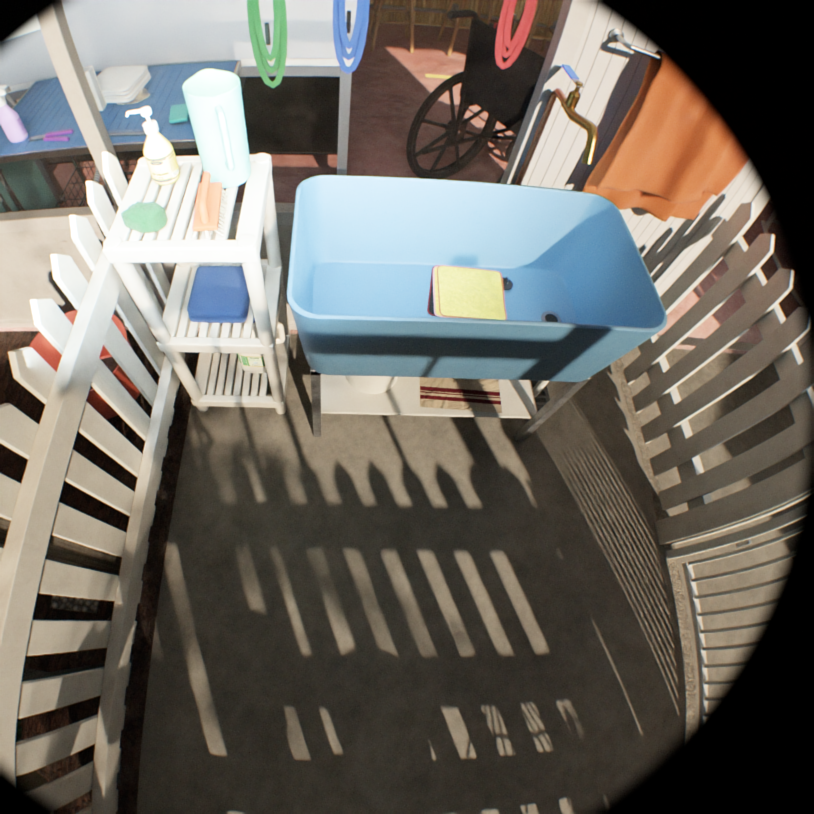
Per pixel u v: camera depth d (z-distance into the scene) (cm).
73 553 107.5
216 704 125.5
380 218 124.3
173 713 123.9
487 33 156.8
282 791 114.8
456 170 235.5
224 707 125.2
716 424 124.9
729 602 136.8
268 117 224.4
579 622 136.4
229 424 168.1
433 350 104.9
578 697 125.8
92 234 101.3
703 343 130.7
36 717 120.7
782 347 98.5
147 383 139.3
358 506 154.1
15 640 69.6
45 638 84.1
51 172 212.7
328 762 118.7
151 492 134.9
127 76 133.2
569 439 166.5
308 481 158.1
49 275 160.7
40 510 79.3
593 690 126.5
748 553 144.6
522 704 125.5
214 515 152.2
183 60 162.0
